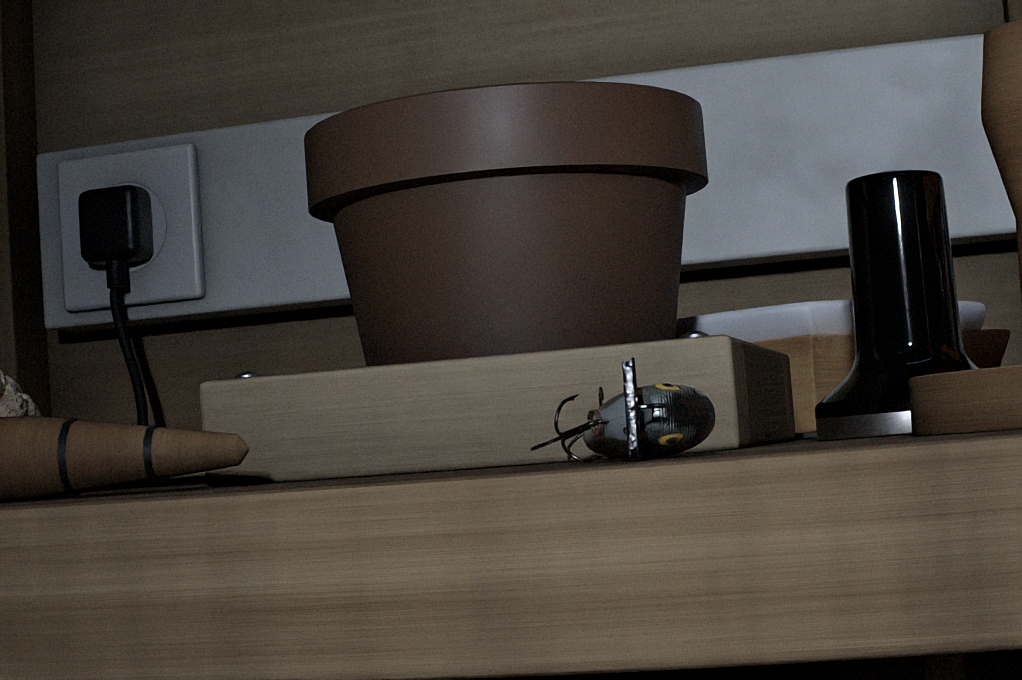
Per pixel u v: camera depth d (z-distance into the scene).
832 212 0.872
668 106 0.517
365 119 0.508
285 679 0.355
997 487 0.321
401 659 0.349
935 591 0.323
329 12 0.993
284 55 0.999
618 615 0.338
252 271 0.950
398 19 0.982
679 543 0.336
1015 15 0.858
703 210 0.889
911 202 0.504
